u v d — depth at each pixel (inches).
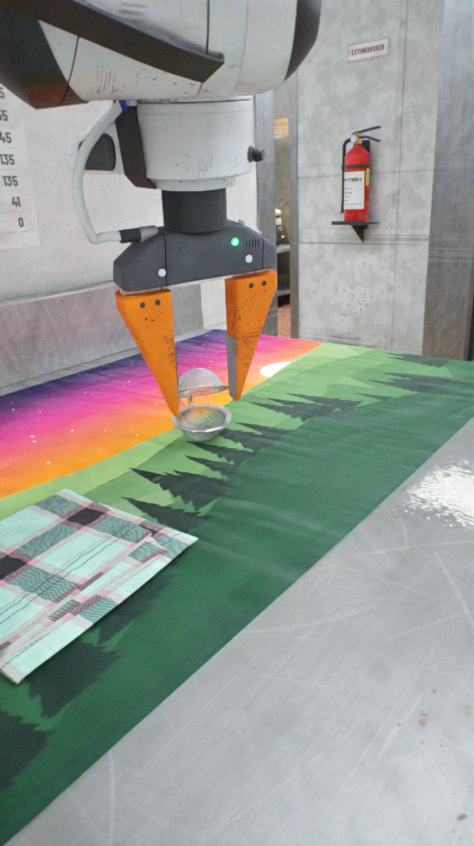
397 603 12.79
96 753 9.61
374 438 21.09
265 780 9.08
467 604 12.66
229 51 11.68
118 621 12.58
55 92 11.71
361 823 8.41
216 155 15.66
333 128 111.44
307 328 128.28
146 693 10.73
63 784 9.13
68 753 9.64
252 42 11.64
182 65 11.60
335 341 124.98
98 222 32.97
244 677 11.02
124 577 13.66
